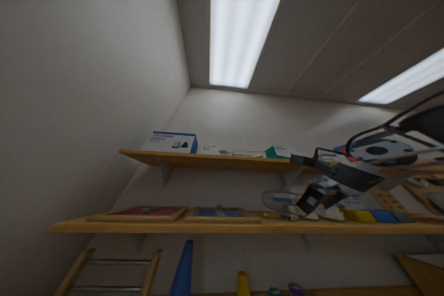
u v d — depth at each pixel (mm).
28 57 230
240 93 1515
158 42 662
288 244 461
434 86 1387
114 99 430
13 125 223
